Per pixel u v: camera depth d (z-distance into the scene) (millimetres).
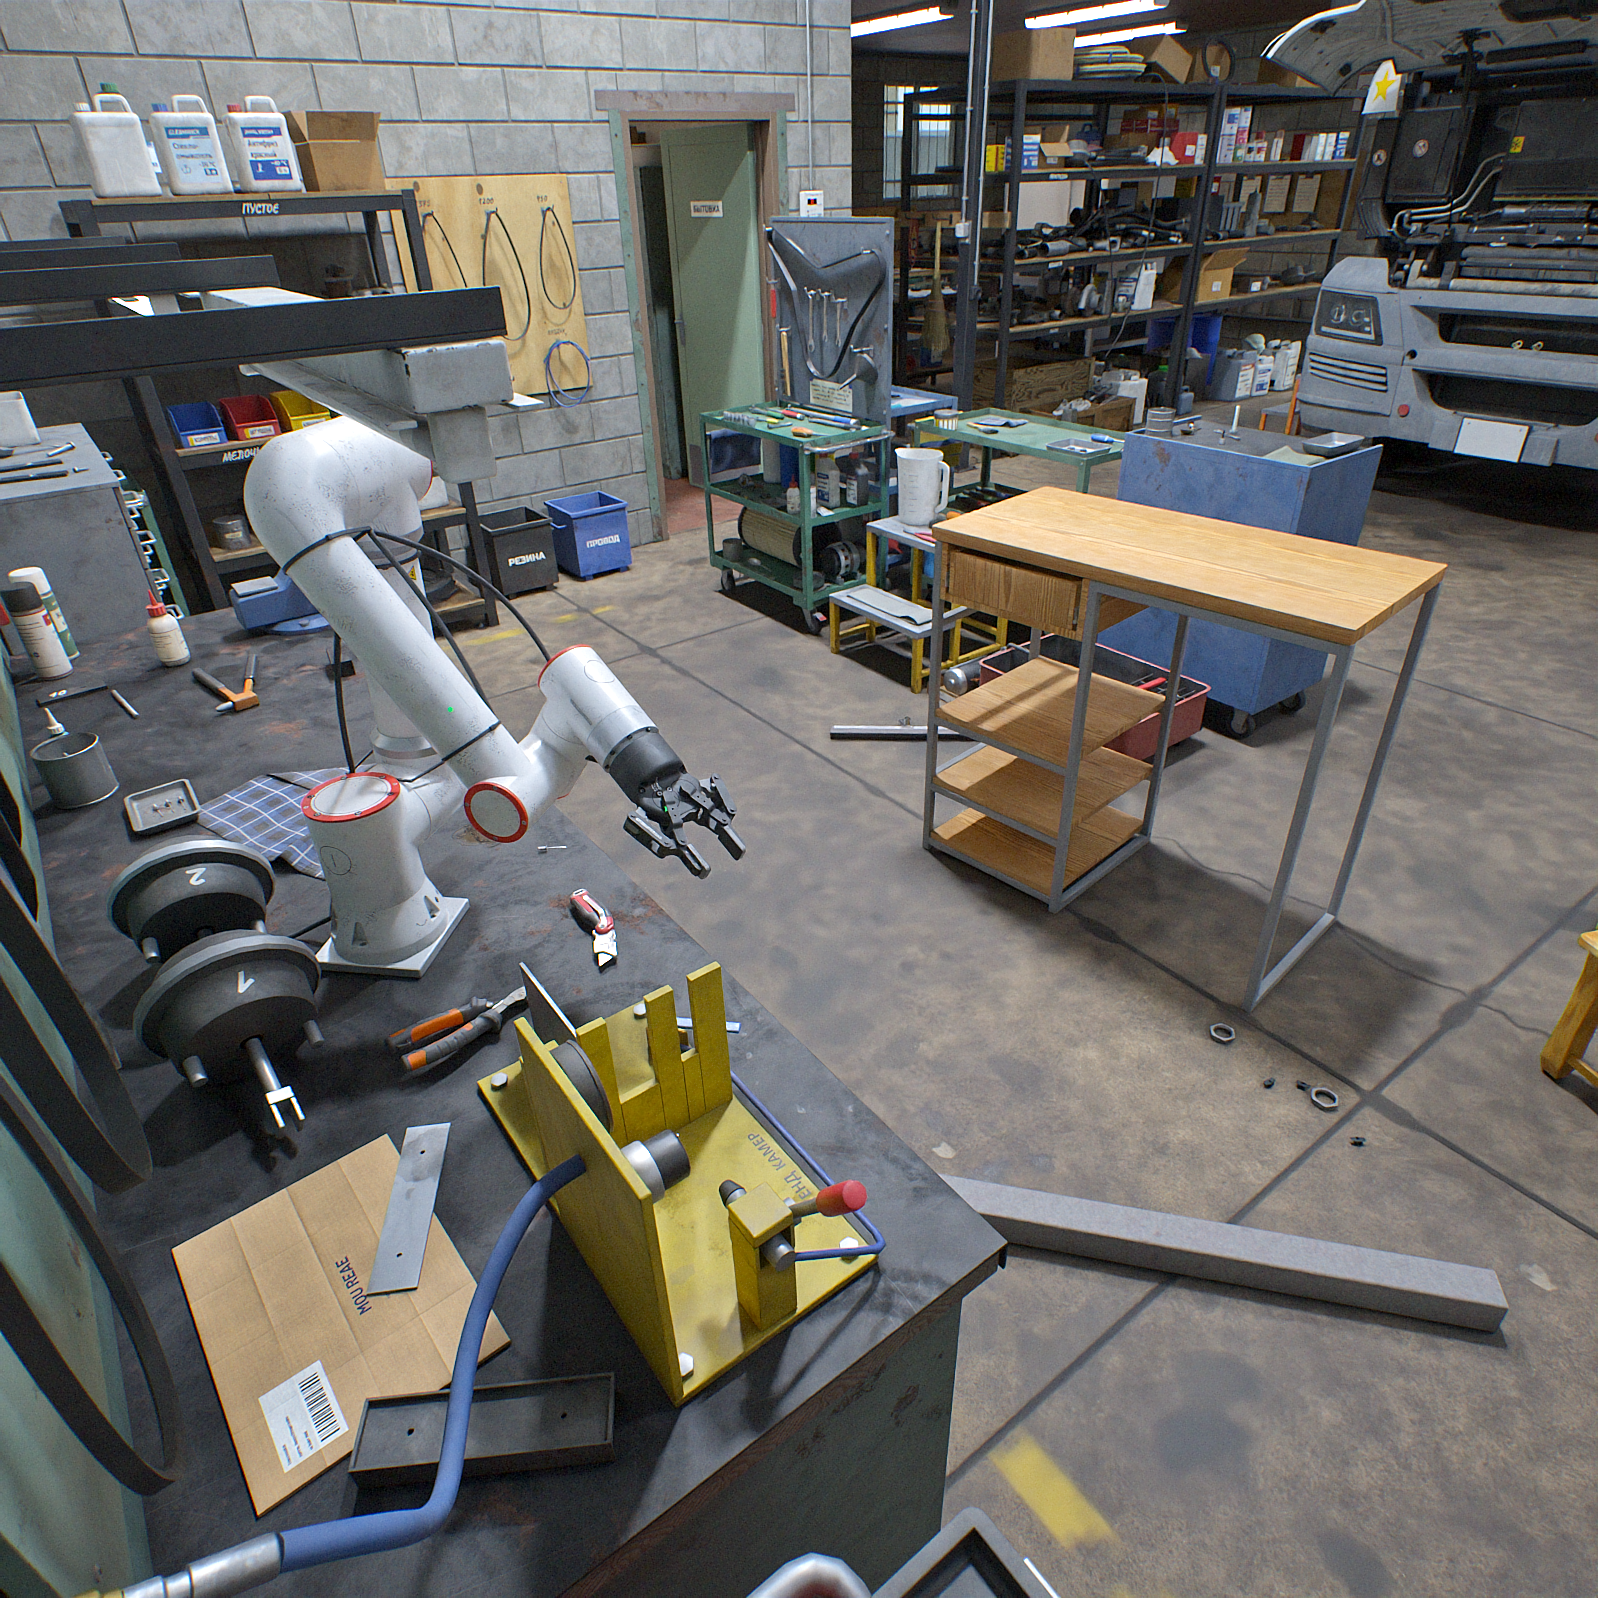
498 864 1512
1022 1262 1887
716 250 5775
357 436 1110
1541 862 2902
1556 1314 1771
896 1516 1132
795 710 3880
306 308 556
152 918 1226
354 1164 1047
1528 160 4913
